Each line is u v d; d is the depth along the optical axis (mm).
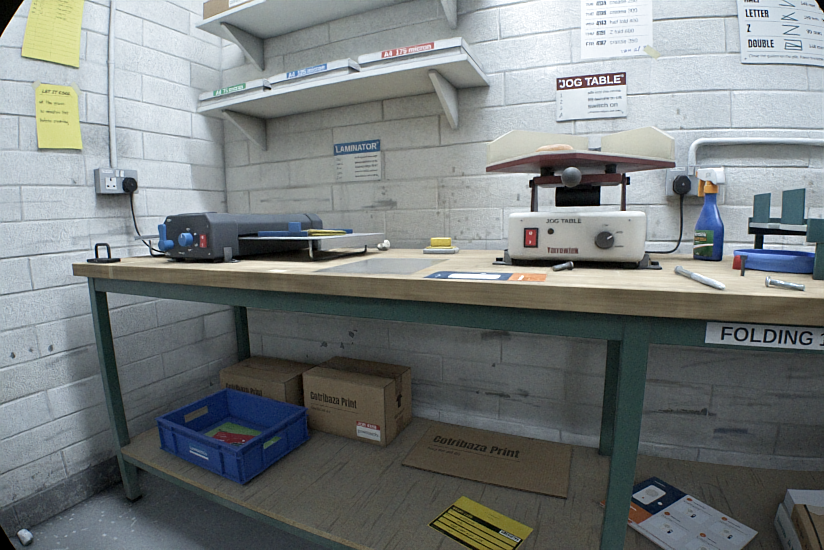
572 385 1382
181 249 1102
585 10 1197
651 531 891
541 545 897
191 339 1746
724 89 1084
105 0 1275
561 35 1239
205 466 1188
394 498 1083
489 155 993
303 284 830
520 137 1017
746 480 1055
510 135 1006
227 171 1861
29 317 1157
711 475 1100
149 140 1515
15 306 1116
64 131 1219
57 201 1223
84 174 1302
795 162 1036
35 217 1162
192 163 1706
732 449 1202
